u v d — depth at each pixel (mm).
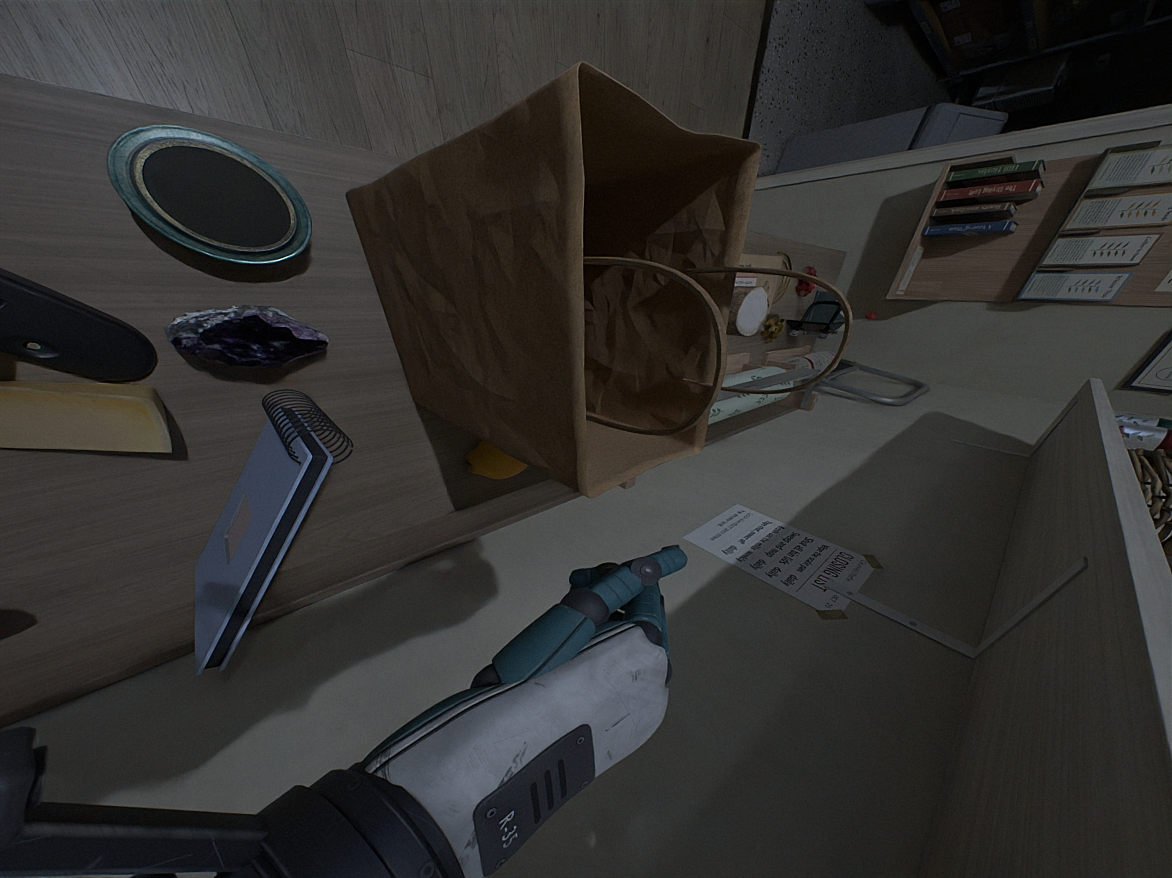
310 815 91
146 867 73
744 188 224
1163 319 1125
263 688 335
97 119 243
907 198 1403
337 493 449
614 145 194
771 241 783
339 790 99
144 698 325
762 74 1649
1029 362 1352
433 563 490
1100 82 3220
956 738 305
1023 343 1344
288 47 805
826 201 1574
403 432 467
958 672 364
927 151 1314
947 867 214
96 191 255
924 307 1491
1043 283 1230
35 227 246
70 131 239
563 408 230
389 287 353
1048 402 1320
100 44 672
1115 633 213
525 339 229
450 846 100
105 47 676
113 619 366
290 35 799
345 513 466
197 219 263
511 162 177
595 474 287
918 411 1182
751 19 1490
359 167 332
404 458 483
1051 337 1292
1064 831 161
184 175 251
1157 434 623
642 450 322
